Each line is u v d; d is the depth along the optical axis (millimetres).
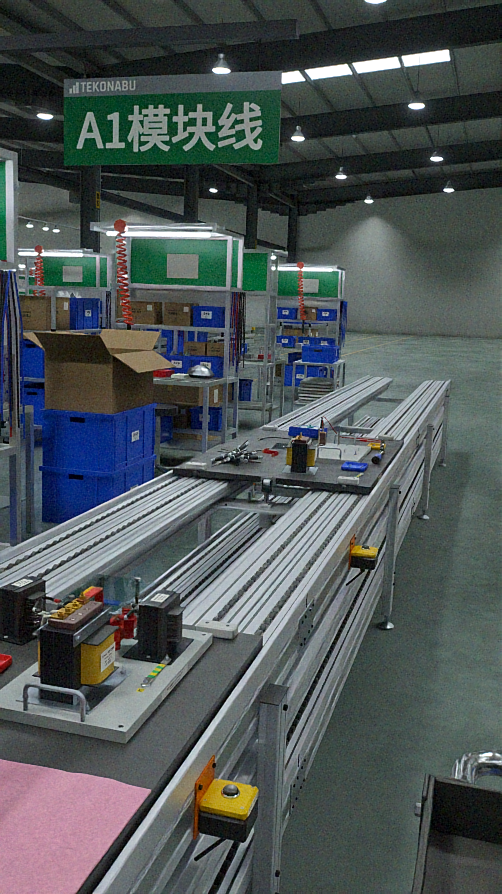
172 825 1166
